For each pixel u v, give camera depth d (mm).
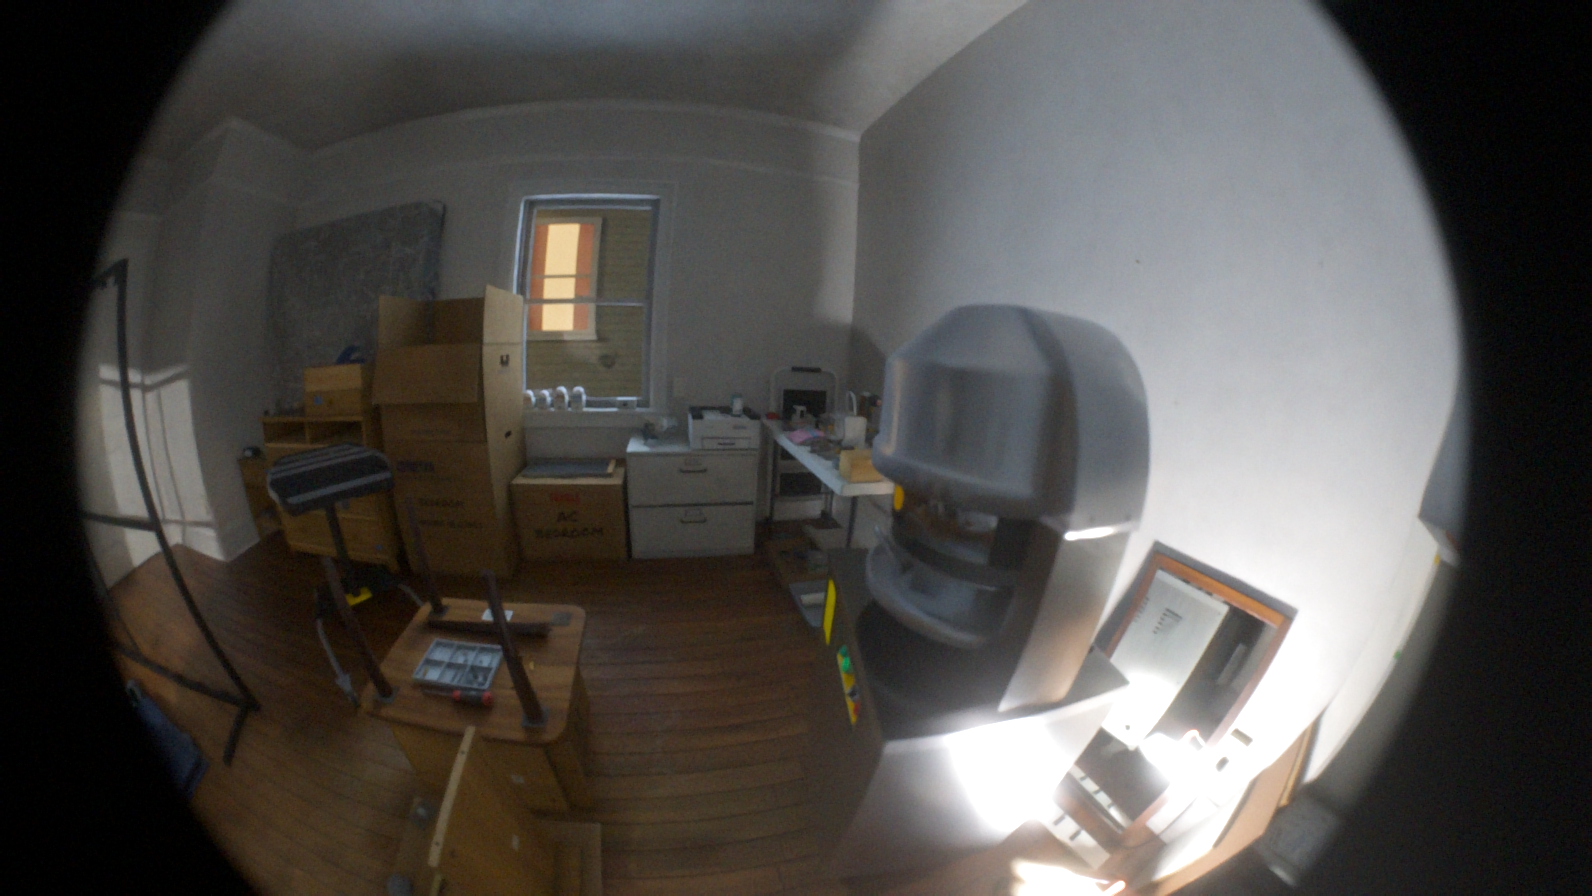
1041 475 386
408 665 650
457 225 1809
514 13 918
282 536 1331
